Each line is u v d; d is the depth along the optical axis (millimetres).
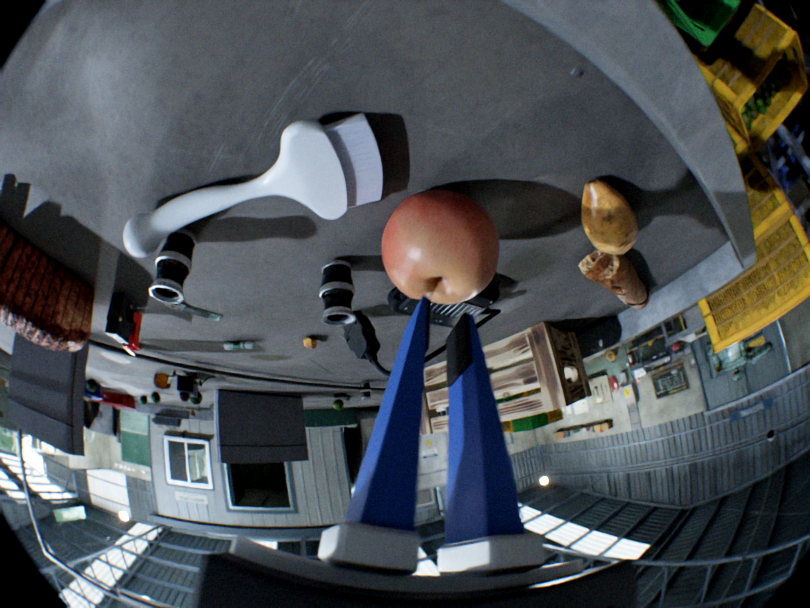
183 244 178
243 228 207
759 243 536
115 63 58
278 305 333
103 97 70
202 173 150
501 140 173
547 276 374
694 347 5018
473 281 179
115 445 4920
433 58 119
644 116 149
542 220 260
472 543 63
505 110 152
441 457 6320
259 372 619
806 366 1829
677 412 5203
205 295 283
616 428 6984
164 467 2957
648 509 4892
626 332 626
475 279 178
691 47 468
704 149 93
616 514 5519
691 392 4931
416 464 73
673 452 5069
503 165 194
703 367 4693
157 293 166
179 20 61
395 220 183
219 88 105
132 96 82
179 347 417
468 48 114
